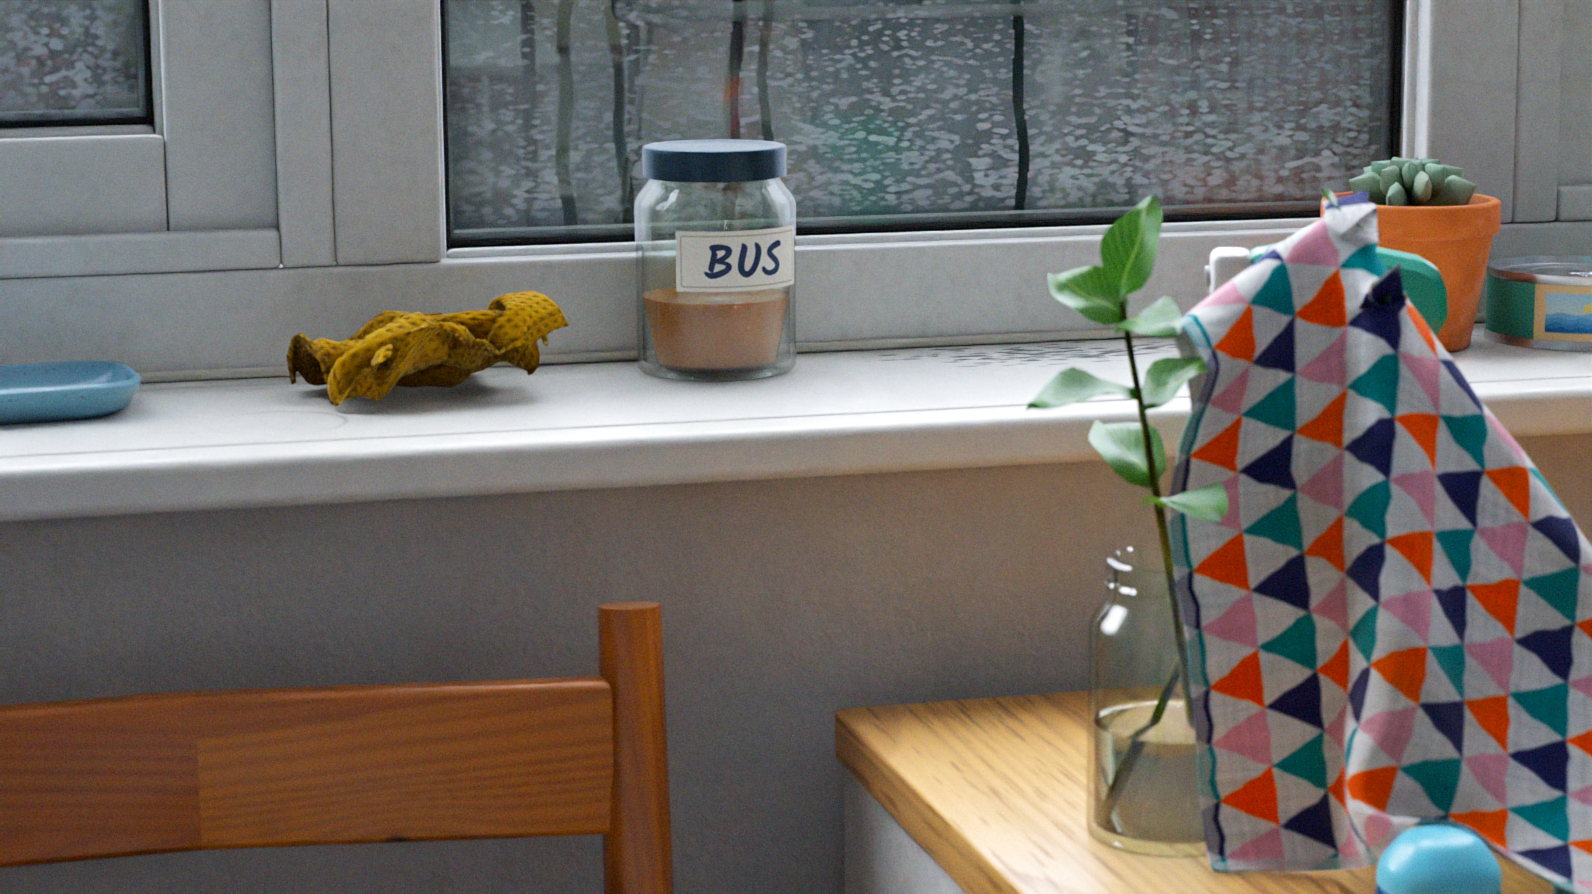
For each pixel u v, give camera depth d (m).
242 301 1.389
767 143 1.398
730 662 1.299
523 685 1.212
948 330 1.477
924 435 1.269
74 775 1.187
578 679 1.218
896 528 1.307
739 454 1.250
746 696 1.304
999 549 1.321
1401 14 1.533
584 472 1.235
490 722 1.211
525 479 1.230
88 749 1.187
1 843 1.184
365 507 1.248
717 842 1.312
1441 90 1.519
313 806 1.209
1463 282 1.432
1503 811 1.011
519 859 1.291
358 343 1.306
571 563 1.274
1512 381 1.360
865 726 1.247
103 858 1.198
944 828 1.126
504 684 1.212
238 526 1.236
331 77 1.382
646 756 1.218
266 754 1.203
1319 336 1.056
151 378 1.380
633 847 1.220
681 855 1.309
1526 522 1.049
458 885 1.287
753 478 1.256
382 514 1.250
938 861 1.136
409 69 1.390
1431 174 1.438
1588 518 1.391
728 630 1.297
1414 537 1.023
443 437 1.239
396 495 1.219
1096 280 1.020
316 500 1.211
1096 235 1.500
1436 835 0.971
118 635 1.232
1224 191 1.529
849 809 1.275
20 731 1.178
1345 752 1.031
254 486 1.203
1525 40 1.526
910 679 1.321
